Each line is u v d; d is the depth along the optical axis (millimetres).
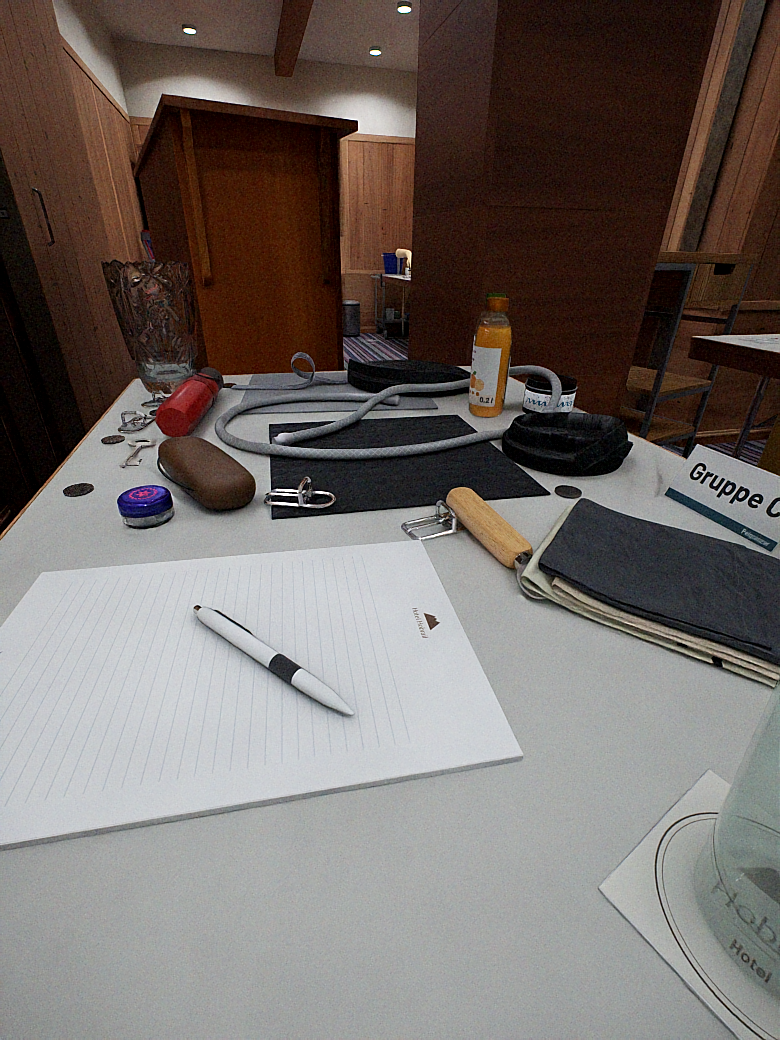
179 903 187
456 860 201
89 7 4044
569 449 561
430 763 234
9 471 1784
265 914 184
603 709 270
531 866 200
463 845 207
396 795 225
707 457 482
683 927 181
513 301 1089
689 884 193
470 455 603
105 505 476
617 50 913
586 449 531
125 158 4750
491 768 238
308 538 427
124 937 177
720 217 2443
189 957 172
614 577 357
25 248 1496
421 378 847
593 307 1145
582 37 890
